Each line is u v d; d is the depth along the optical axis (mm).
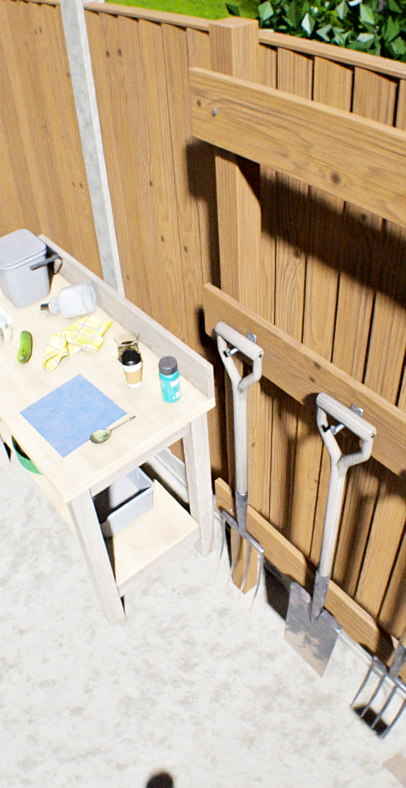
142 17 1474
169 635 2197
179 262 1894
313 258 1394
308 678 2041
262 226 1494
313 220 1337
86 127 1914
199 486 2152
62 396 1957
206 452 2080
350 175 990
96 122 1870
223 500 1997
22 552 2494
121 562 2195
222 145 1217
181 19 1373
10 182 2784
